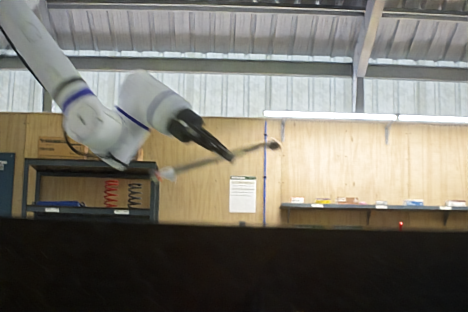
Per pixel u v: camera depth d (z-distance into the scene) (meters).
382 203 8.306
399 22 8.462
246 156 8.547
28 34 2.176
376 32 8.045
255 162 8.538
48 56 2.147
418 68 9.021
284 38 8.758
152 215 7.800
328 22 8.497
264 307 1.286
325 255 1.682
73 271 1.667
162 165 8.515
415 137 8.614
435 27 8.551
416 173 8.547
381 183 8.522
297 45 8.864
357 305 1.665
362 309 1.664
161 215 8.426
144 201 8.448
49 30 8.533
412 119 8.110
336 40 8.768
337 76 8.927
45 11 8.250
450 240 1.691
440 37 8.665
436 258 1.684
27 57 2.173
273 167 8.532
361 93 8.708
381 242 1.688
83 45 8.919
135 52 9.001
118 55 9.019
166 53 9.005
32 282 1.661
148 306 1.658
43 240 1.677
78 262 1.670
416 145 8.599
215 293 1.665
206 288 1.666
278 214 8.448
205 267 1.673
